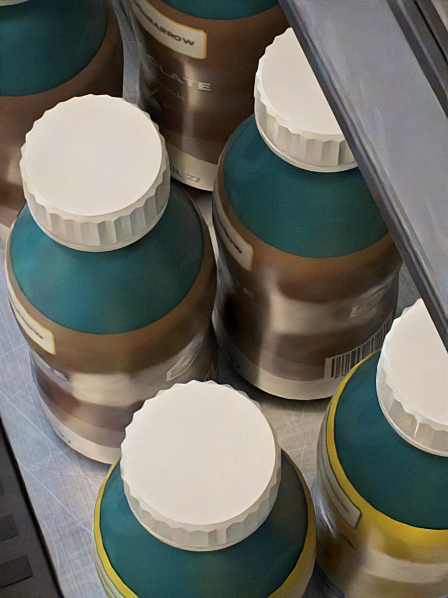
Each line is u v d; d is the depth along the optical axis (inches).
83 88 20.34
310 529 17.82
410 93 10.87
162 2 20.61
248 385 23.47
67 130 17.29
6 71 19.78
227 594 17.11
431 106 10.64
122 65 21.25
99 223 16.93
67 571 22.32
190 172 24.08
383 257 19.47
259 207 18.97
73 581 22.26
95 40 20.24
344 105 11.72
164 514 15.54
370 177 11.51
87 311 18.49
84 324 18.64
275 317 20.75
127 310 18.51
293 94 17.48
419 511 17.59
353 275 19.46
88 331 18.71
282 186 18.56
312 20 12.06
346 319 20.77
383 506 17.77
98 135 17.27
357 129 11.80
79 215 16.88
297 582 17.75
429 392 16.06
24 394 23.40
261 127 17.97
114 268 18.04
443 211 10.85
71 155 17.17
